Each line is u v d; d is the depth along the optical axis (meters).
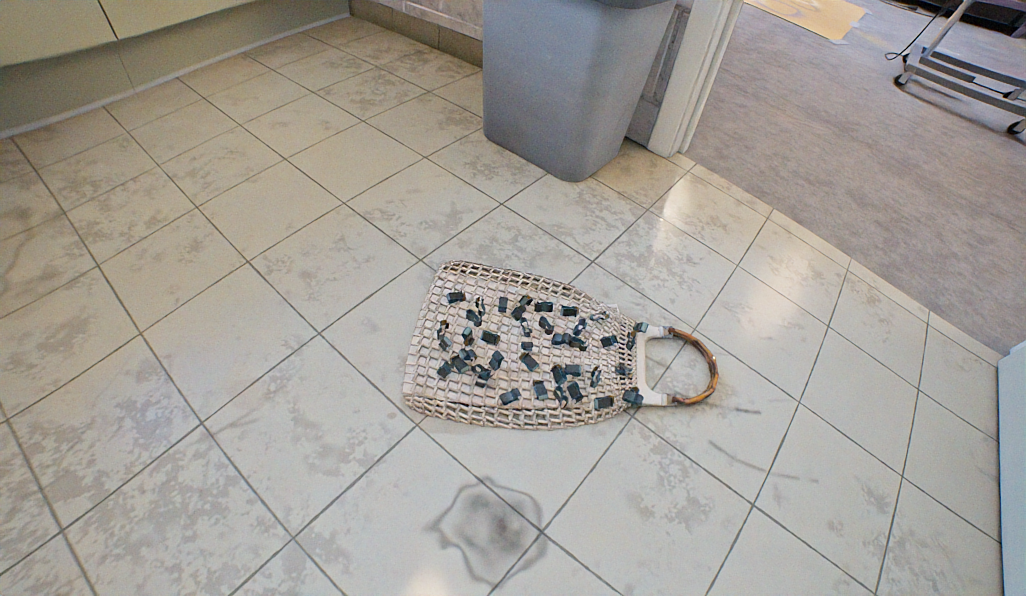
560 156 0.920
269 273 0.737
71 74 0.934
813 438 0.655
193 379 0.608
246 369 0.629
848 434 0.664
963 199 1.203
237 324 0.672
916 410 0.704
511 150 0.998
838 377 0.731
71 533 0.465
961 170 1.329
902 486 0.615
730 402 0.682
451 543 0.526
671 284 0.816
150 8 0.936
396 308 0.723
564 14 0.717
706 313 0.784
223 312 0.682
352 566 0.496
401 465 0.577
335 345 0.671
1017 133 1.601
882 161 1.261
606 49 0.722
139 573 0.452
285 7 1.253
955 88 1.640
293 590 0.470
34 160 0.862
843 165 1.195
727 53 1.602
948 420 0.698
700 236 0.906
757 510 0.581
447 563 0.512
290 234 0.794
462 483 0.572
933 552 0.557
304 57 1.220
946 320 0.855
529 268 0.802
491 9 0.799
